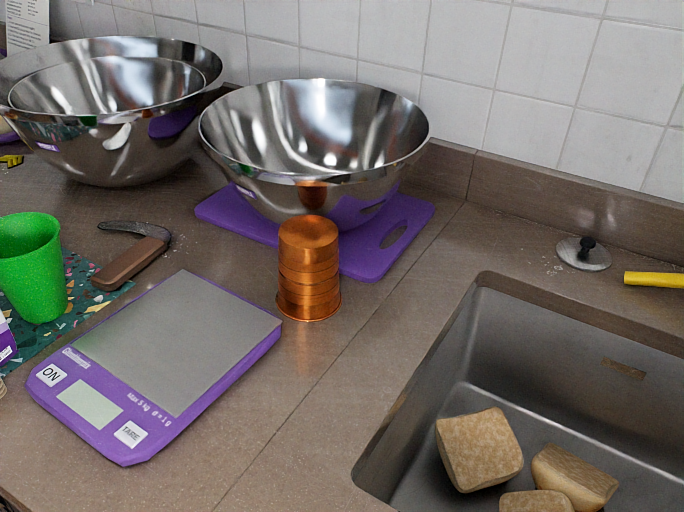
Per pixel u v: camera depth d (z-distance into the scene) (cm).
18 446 49.5
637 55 65.0
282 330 61.8
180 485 46.9
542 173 76.3
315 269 59.0
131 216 79.2
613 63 66.7
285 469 48.3
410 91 82.5
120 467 48.1
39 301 58.8
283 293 62.5
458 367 82.3
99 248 73.0
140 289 66.7
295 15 86.1
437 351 66.4
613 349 68.5
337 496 46.5
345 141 85.6
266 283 68.2
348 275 69.4
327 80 83.7
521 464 68.9
